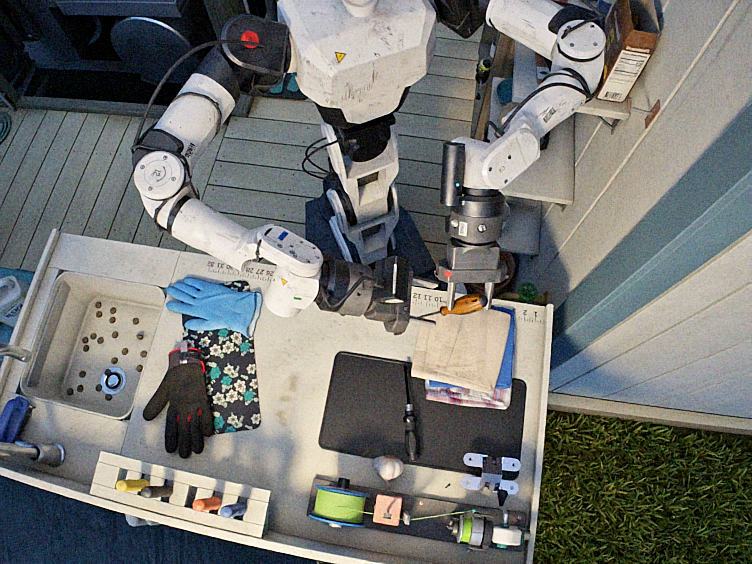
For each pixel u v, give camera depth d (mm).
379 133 1203
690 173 705
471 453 1035
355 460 1076
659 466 1954
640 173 932
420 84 2559
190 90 815
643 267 836
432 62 2611
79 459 1083
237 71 857
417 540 1015
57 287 1250
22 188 2408
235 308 1190
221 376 1144
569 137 1429
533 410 1104
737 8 626
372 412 1110
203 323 1176
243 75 880
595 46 773
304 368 1150
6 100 2506
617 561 1859
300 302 821
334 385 1133
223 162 2418
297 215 2304
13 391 1140
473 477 1020
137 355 1332
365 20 856
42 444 1034
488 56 2512
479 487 1018
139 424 1111
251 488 942
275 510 1042
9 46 3045
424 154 2405
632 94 1014
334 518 915
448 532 1009
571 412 2093
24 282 1707
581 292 1142
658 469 1972
